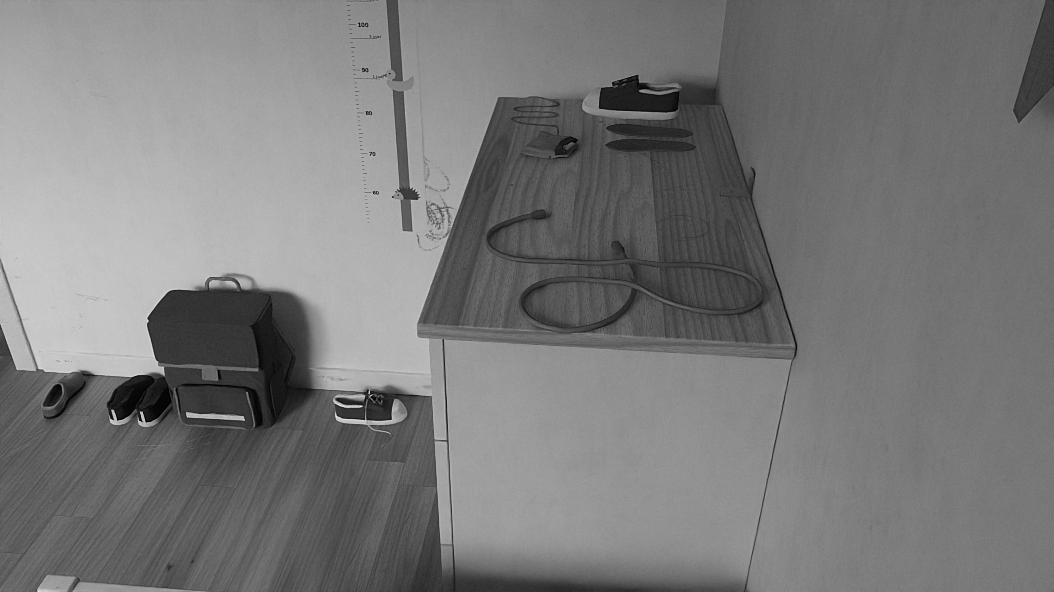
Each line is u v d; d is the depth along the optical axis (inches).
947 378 23.98
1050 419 18.60
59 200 86.68
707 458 45.45
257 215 85.54
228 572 73.93
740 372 42.48
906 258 27.58
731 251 48.90
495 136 63.66
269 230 86.30
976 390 22.17
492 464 47.01
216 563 74.75
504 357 43.28
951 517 23.23
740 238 50.26
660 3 71.81
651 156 60.68
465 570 51.51
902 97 28.75
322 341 92.75
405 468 85.04
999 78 21.84
